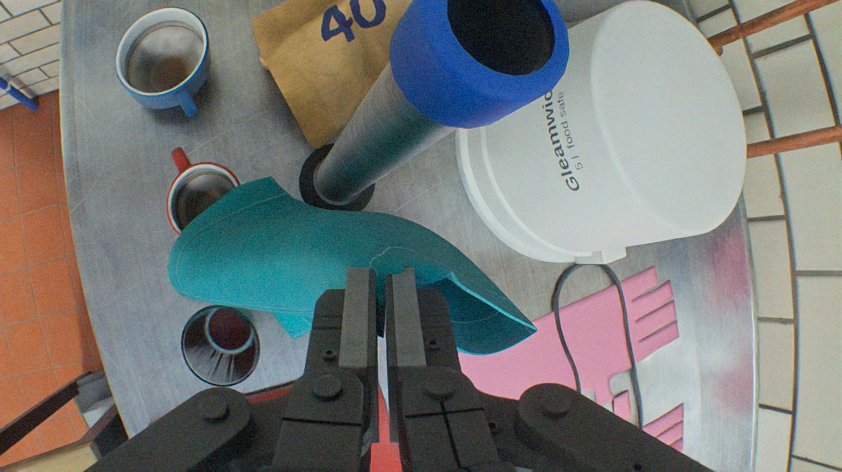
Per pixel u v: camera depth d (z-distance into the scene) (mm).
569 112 304
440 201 440
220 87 376
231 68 379
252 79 386
